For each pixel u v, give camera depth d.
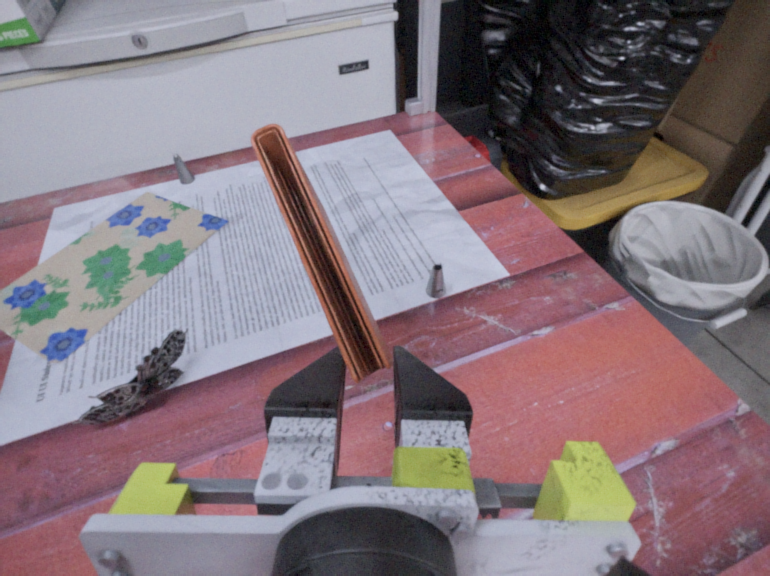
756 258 0.914
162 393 0.300
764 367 1.119
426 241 0.397
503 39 1.039
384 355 0.150
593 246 1.223
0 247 0.424
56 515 0.248
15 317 0.355
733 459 0.251
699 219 1.027
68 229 0.438
